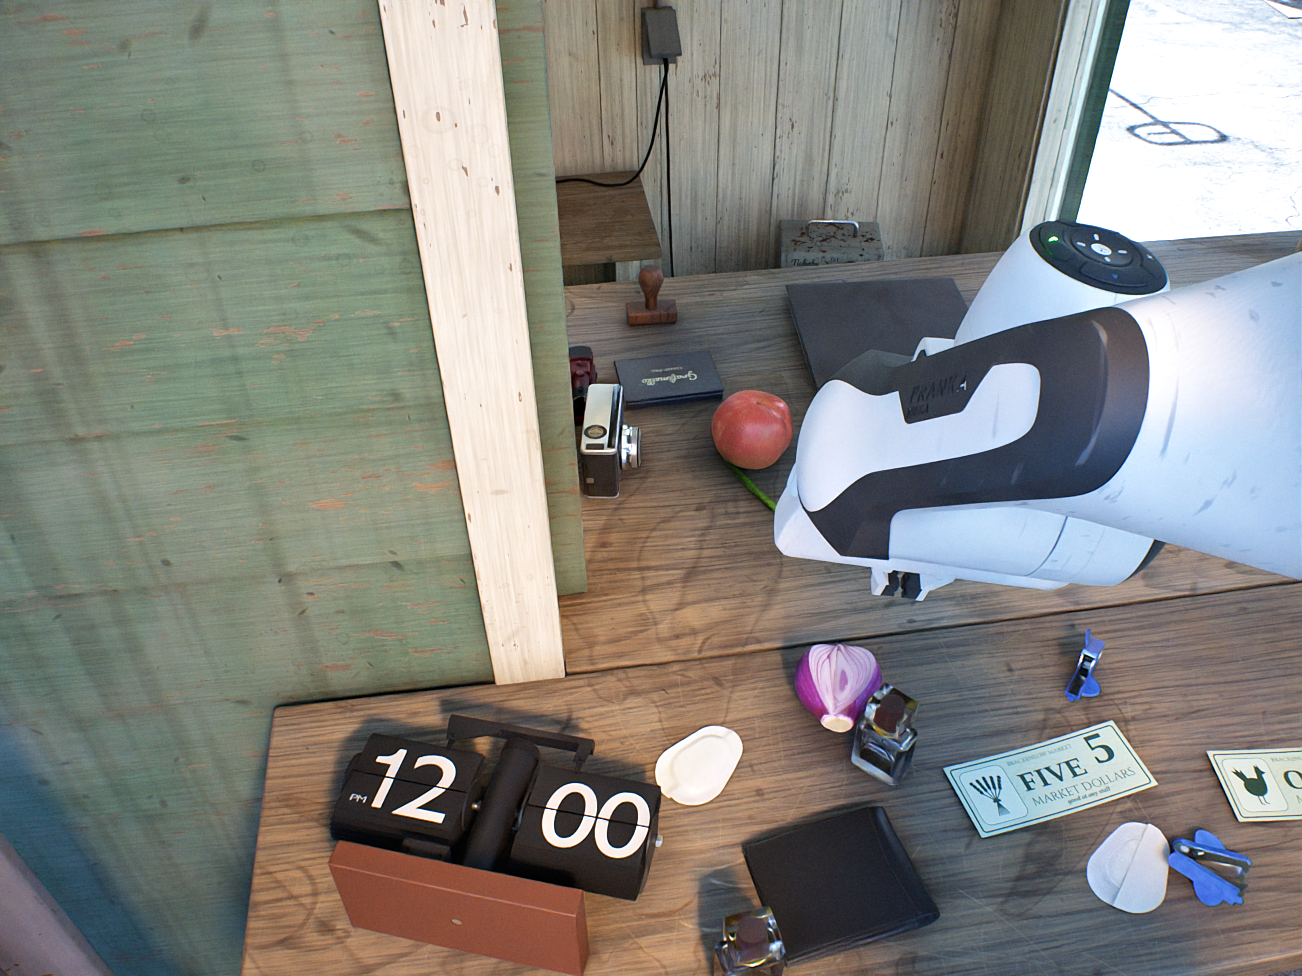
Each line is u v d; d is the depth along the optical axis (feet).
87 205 2.056
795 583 3.391
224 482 2.559
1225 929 2.522
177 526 2.615
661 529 3.583
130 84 1.937
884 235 9.687
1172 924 2.535
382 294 2.295
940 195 9.499
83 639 2.830
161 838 3.460
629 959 2.500
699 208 9.260
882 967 2.476
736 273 4.788
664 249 9.472
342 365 2.382
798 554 2.372
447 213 2.144
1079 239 1.746
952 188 9.470
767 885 2.587
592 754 2.747
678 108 8.653
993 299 1.811
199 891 3.710
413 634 2.980
